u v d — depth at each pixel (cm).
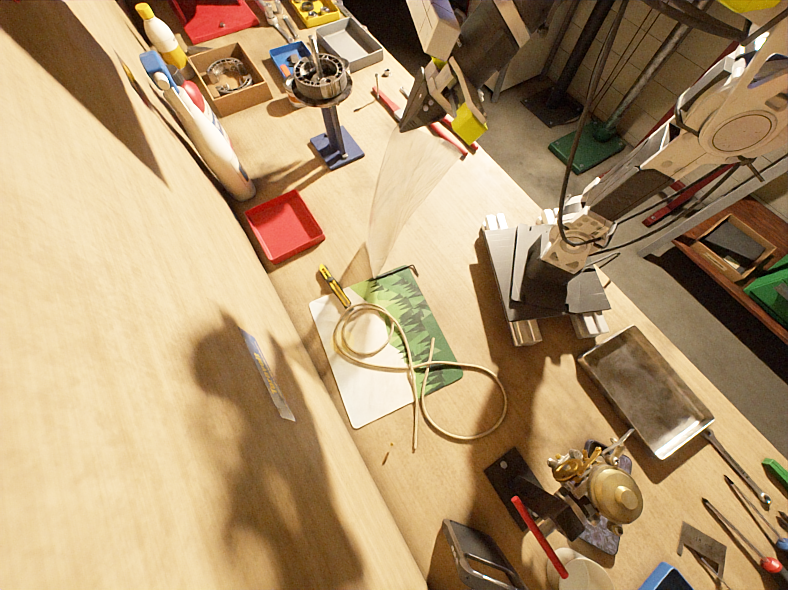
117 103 31.1
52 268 12.0
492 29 25.7
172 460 12.3
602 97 192.6
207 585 10.7
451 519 44.6
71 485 8.5
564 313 52.3
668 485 46.8
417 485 46.2
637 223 174.8
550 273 50.2
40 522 7.5
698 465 47.9
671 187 169.6
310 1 95.1
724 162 26.6
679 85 163.1
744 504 46.0
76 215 15.2
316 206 65.7
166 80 41.8
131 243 18.6
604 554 43.4
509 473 46.5
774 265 141.5
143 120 36.9
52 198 14.3
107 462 9.8
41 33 23.4
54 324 10.8
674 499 46.1
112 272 15.4
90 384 10.8
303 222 63.8
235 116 75.8
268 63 83.9
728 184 166.4
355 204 66.1
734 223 148.4
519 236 57.1
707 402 51.6
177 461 12.5
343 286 58.6
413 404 50.6
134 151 28.0
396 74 83.1
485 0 25.2
